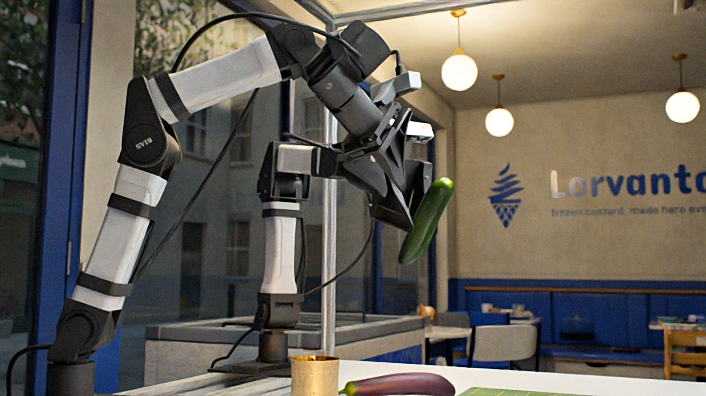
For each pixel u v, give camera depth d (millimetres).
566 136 6092
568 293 5862
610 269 5822
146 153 949
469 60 4036
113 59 2368
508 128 5342
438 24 4359
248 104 1066
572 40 4626
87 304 937
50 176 2108
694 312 5455
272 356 1441
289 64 974
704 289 5521
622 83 5626
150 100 958
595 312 5751
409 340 2866
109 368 2292
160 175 964
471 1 1840
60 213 2138
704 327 4406
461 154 6463
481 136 6404
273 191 1452
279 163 1438
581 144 6032
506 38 4600
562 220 6025
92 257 954
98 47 2305
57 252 2121
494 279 6207
